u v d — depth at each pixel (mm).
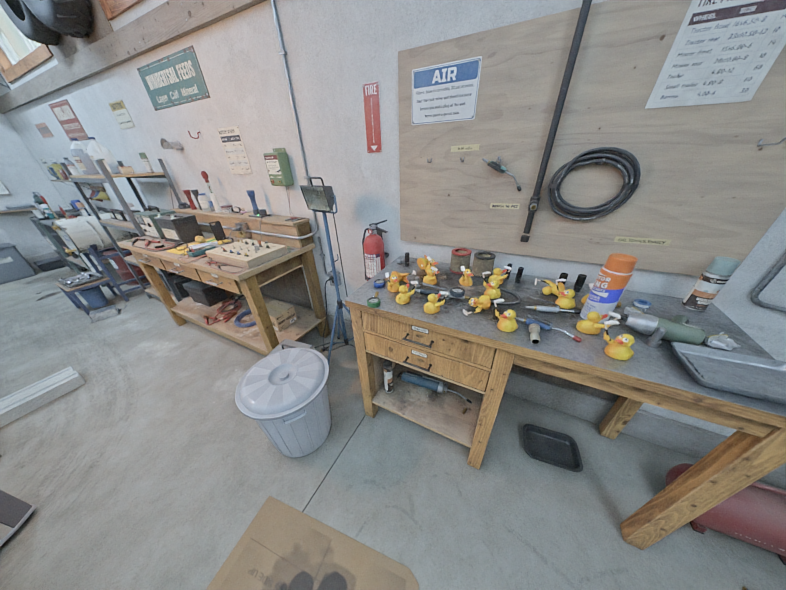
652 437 1362
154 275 2258
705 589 930
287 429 1196
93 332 2496
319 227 1802
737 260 846
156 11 1526
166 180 2457
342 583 969
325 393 1341
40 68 2547
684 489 823
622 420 1321
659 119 829
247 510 1184
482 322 926
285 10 1219
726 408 625
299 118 1460
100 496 1261
